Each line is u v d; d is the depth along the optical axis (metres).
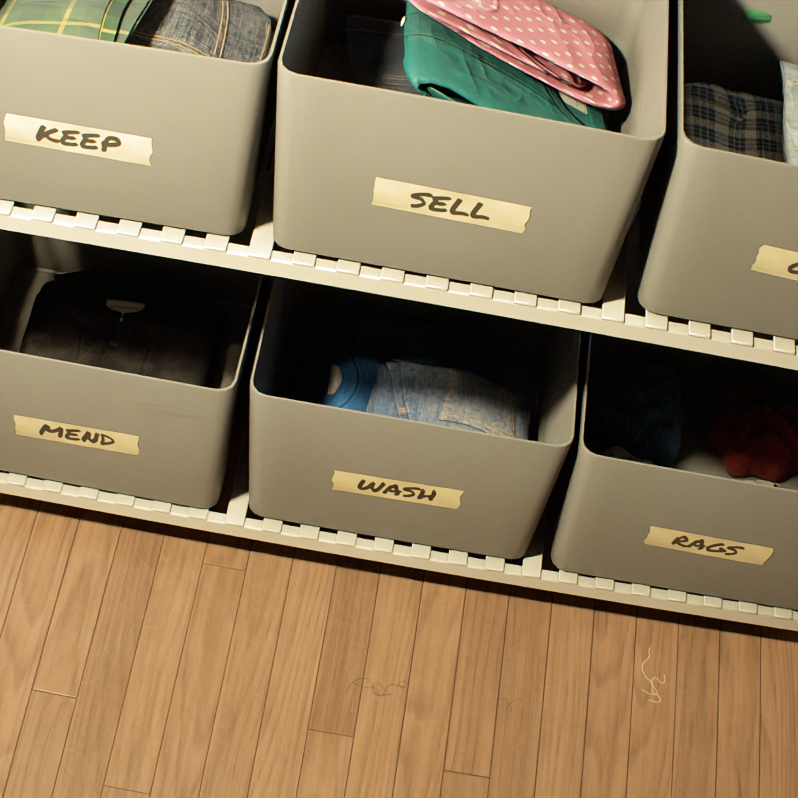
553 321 1.902
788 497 2.077
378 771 2.132
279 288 2.232
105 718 2.128
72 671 2.164
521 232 1.820
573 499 2.143
